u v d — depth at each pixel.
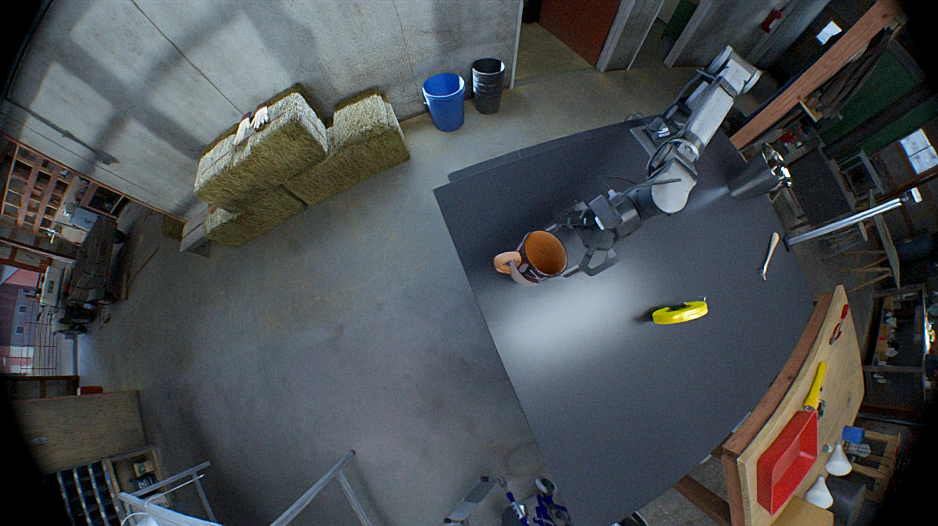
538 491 0.932
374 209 1.529
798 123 1.610
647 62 2.072
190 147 0.918
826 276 1.088
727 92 0.222
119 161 0.569
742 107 1.893
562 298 0.478
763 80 2.281
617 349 0.435
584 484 0.339
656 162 0.298
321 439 1.058
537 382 0.427
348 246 1.454
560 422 0.395
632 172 0.570
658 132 0.557
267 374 1.186
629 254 0.500
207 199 0.936
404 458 1.033
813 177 0.938
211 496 0.759
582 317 0.463
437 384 1.179
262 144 0.924
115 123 0.427
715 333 0.418
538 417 0.402
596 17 1.546
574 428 0.388
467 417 1.112
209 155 0.924
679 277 0.473
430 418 1.115
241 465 0.927
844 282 1.003
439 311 1.308
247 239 1.482
